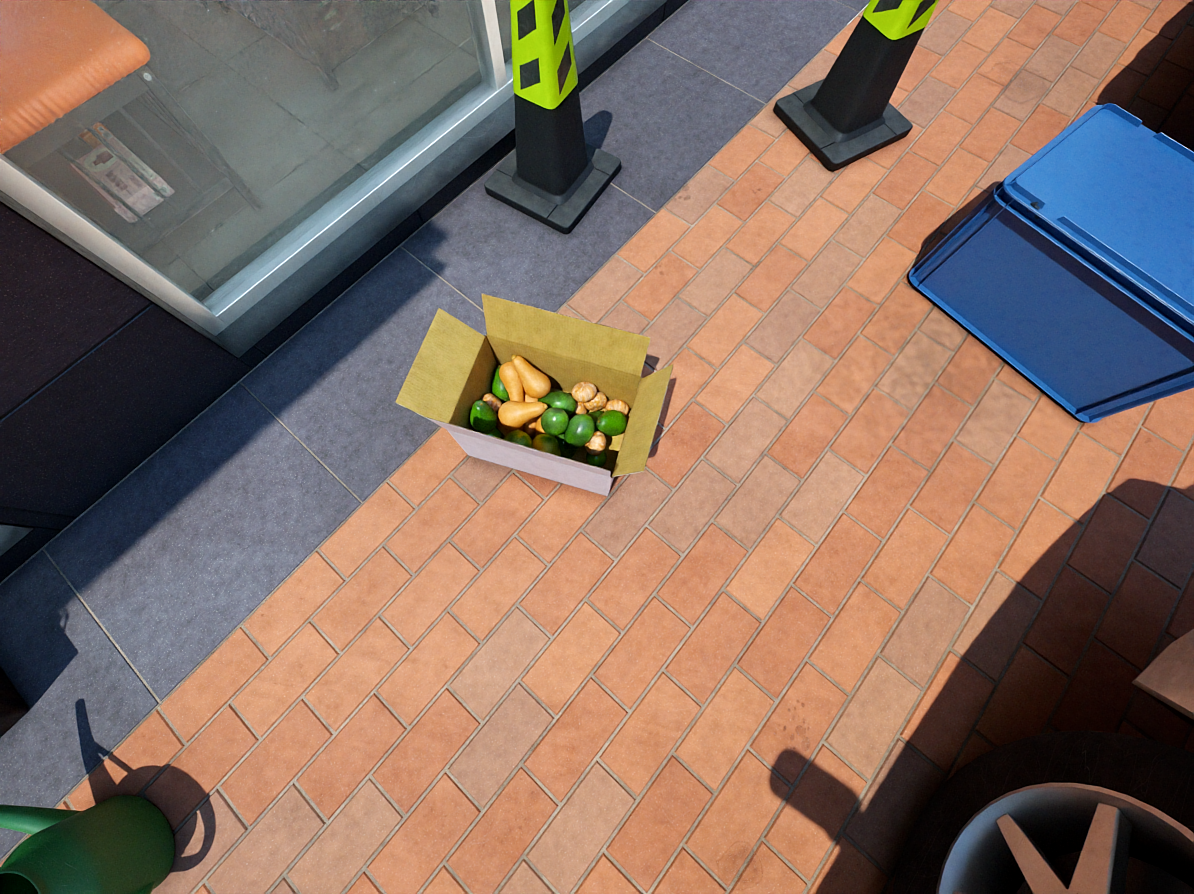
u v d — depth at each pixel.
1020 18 1.607
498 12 1.659
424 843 0.913
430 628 1.037
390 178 1.300
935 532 1.077
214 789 0.950
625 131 1.474
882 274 1.295
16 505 0.997
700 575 1.058
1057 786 0.732
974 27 1.592
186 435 1.184
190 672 1.016
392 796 0.938
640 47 1.591
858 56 1.259
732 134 1.463
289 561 1.084
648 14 1.549
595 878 0.891
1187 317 0.879
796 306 1.269
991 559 1.058
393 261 1.338
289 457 1.162
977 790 0.833
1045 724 0.959
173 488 1.142
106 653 1.029
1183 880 0.665
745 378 1.206
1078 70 1.526
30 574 1.085
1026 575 1.045
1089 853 0.654
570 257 1.331
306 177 1.440
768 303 1.274
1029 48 1.556
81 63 0.960
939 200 1.371
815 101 1.418
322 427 1.185
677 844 0.905
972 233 1.092
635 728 0.967
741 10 1.639
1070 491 1.101
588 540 1.086
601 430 1.053
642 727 0.968
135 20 1.680
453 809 0.929
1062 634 1.007
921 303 1.265
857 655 1.002
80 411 0.977
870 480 1.119
